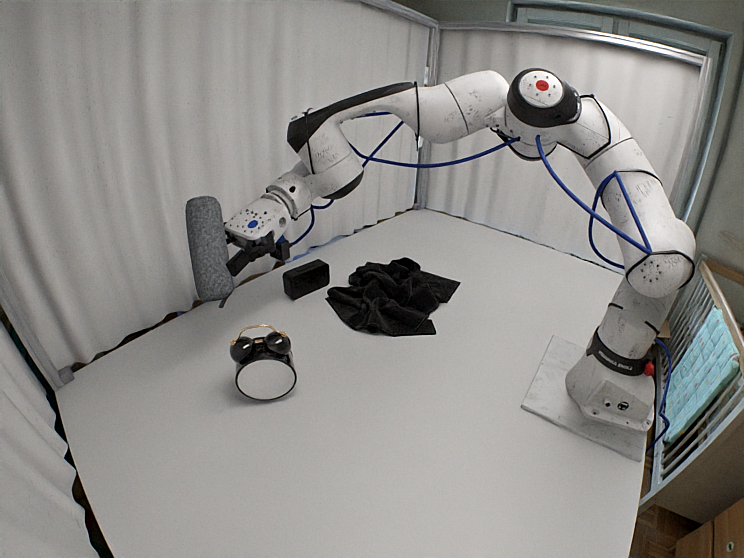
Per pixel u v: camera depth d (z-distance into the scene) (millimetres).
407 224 1389
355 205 1263
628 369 508
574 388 606
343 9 820
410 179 1491
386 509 430
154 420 511
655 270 372
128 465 422
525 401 602
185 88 593
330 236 1200
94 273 573
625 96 872
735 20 821
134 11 416
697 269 1459
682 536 895
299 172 640
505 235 1362
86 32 366
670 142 837
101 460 415
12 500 183
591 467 476
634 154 418
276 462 483
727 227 1294
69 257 510
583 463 485
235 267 530
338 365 684
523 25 935
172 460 451
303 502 429
